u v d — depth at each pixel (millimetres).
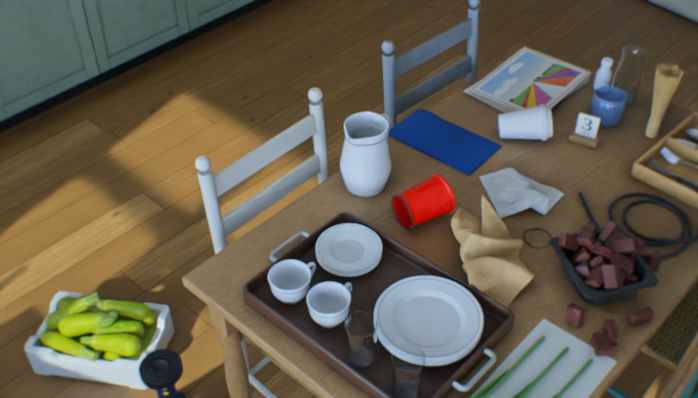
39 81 3322
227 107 3495
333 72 3693
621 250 1655
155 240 2882
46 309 2646
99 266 2789
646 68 3686
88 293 2696
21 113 3409
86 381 2430
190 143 3306
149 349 2407
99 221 2961
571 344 1577
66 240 2888
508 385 1507
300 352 1571
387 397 1446
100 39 3442
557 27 3973
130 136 3347
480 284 1631
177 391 2395
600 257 1644
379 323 1567
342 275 1688
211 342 2535
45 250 2851
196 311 2631
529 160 2008
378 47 3852
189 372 2450
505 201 1868
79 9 3300
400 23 4021
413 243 1793
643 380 2408
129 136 3347
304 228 1834
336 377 1526
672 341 1952
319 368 1542
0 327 2591
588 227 1706
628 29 3950
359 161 1838
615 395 2134
